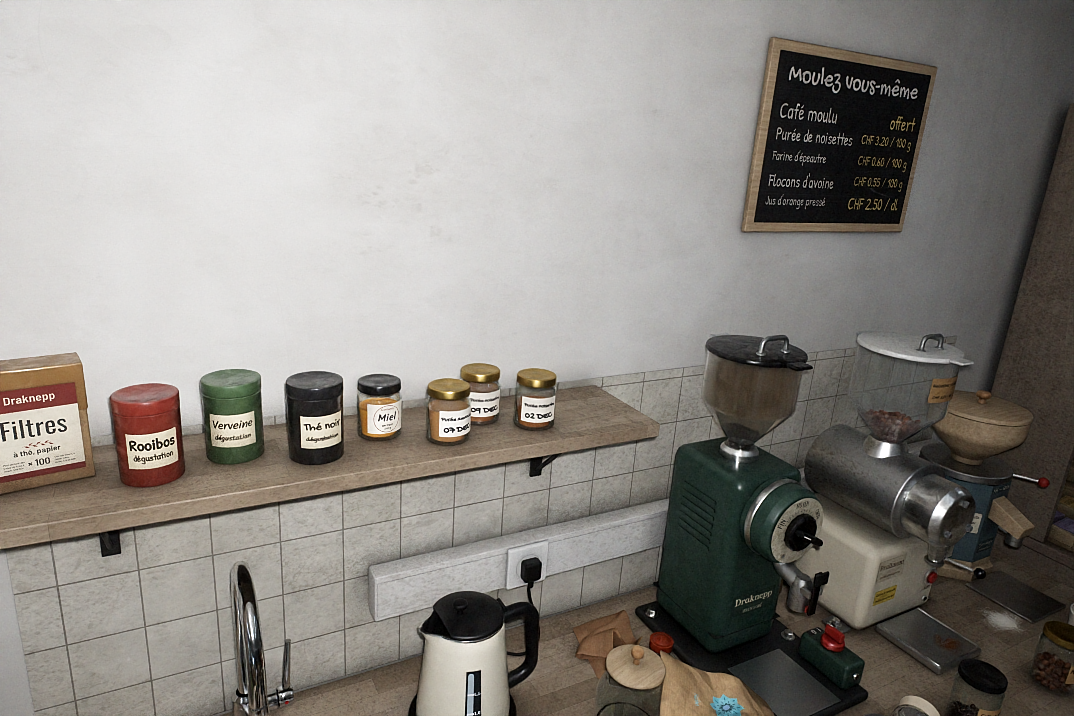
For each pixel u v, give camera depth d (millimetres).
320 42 945
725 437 1412
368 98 995
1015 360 1946
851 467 1492
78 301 898
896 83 1474
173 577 1059
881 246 1627
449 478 1243
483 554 1268
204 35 880
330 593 1196
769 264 1470
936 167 1639
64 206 862
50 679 1016
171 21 860
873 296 1666
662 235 1314
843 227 1525
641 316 1347
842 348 1667
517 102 1102
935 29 1503
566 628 1423
